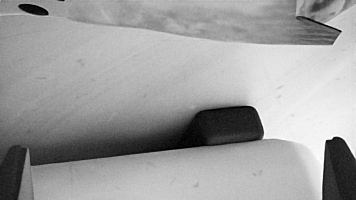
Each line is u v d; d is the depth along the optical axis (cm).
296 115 45.6
